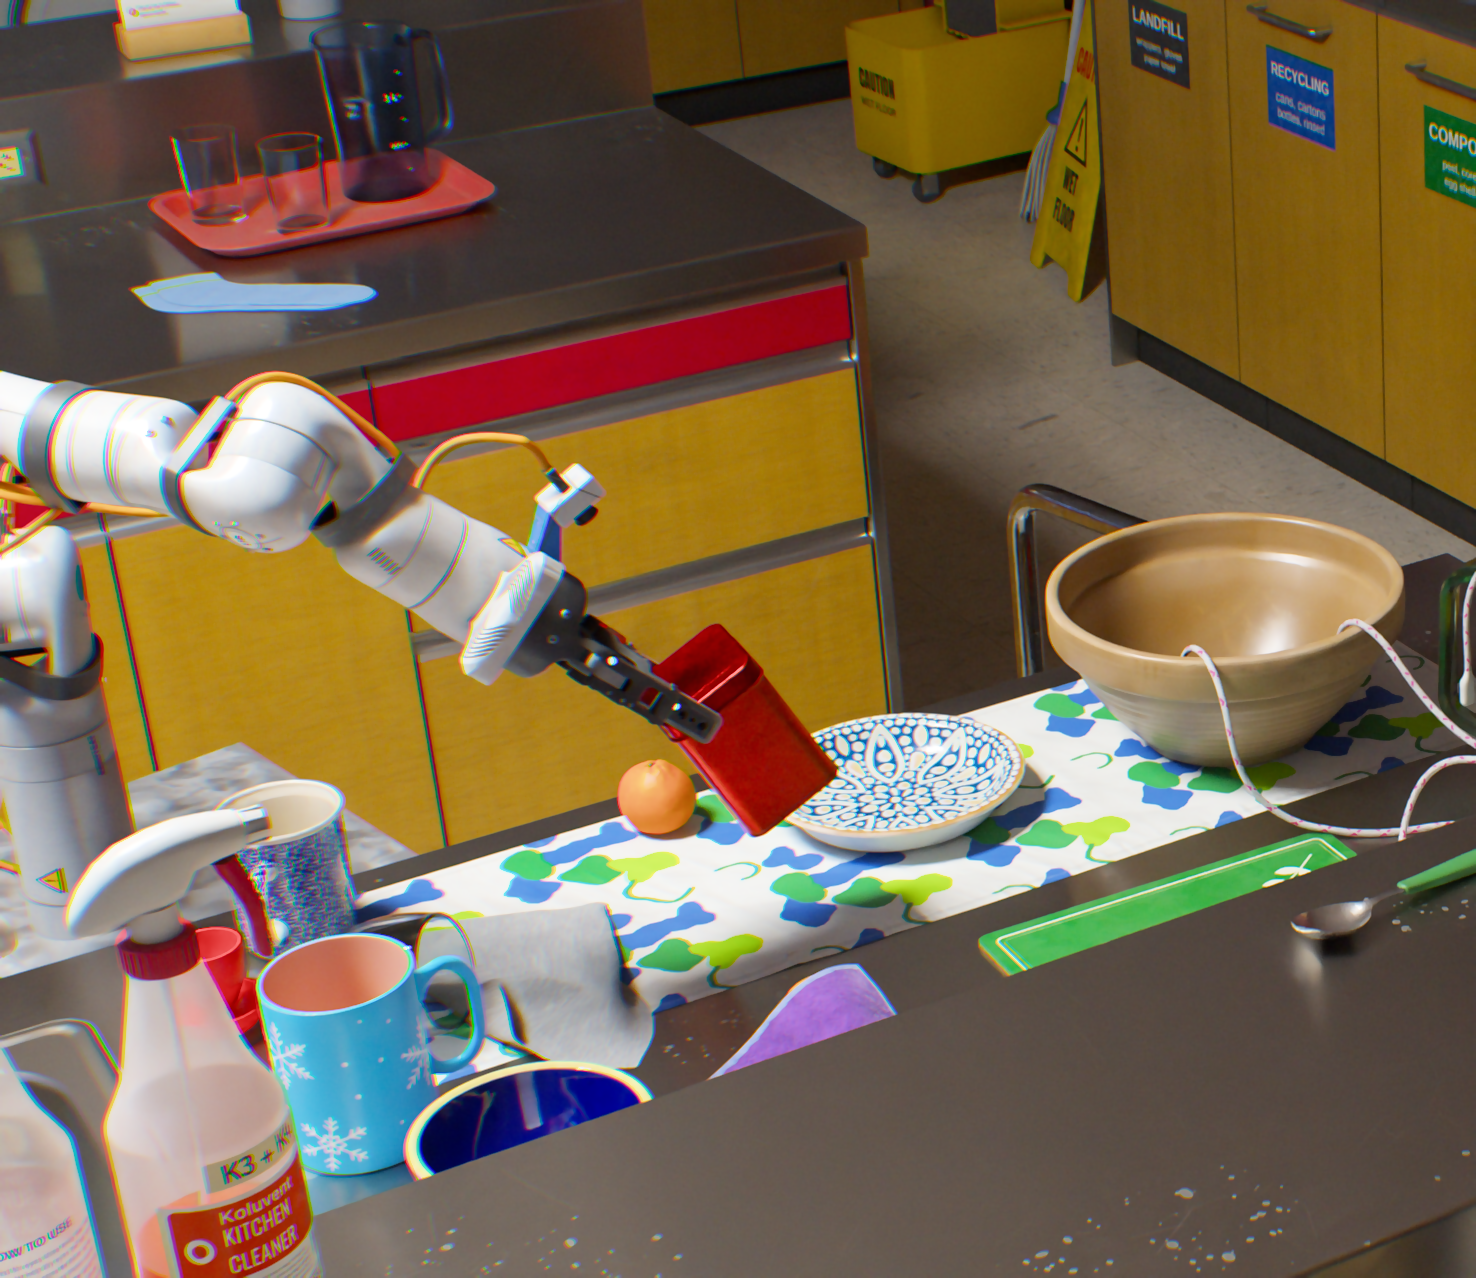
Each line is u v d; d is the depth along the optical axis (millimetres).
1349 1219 1716
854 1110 1820
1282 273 5354
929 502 5389
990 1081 1844
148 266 3684
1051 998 1925
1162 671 2393
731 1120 1813
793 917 2311
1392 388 5158
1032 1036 1887
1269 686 2399
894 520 5323
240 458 1952
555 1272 1688
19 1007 2222
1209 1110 1813
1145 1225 1715
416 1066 2032
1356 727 2566
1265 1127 1797
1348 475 5451
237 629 3538
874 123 6904
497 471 3645
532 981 2210
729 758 2167
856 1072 1856
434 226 3798
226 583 3512
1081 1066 1857
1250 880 2338
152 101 3886
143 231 3803
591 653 2091
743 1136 1799
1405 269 5033
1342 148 5095
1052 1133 1795
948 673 4792
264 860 2217
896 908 2320
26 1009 2219
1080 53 6321
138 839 1495
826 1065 1863
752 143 7322
